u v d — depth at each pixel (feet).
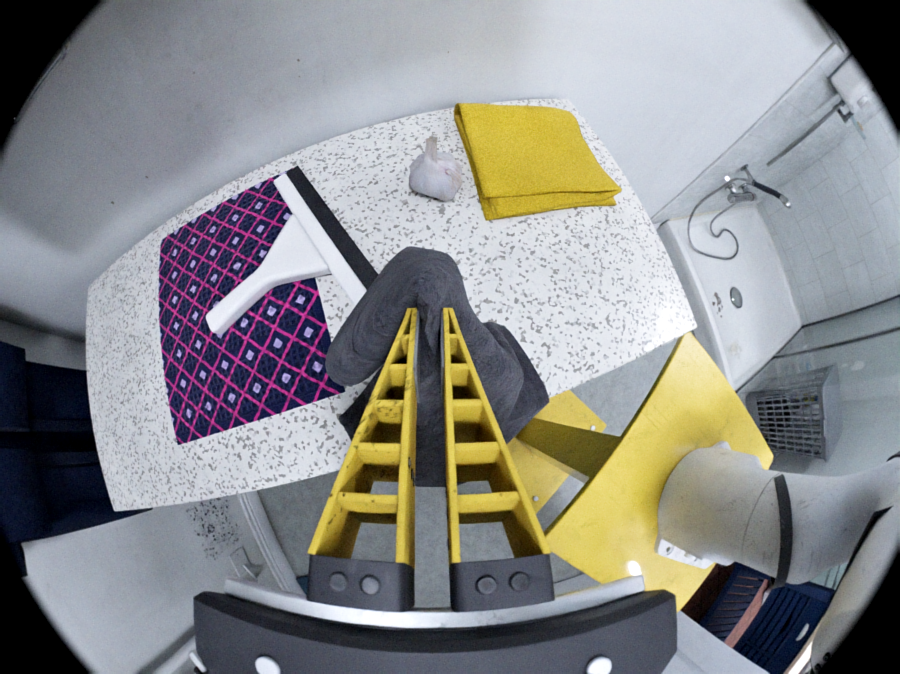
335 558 0.185
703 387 1.112
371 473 0.302
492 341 0.532
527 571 0.184
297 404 0.909
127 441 0.826
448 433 0.274
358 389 0.936
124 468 0.800
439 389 0.523
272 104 0.842
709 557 0.707
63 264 0.693
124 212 0.818
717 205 3.673
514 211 1.019
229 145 0.914
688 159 2.144
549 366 0.979
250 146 0.983
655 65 1.013
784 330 3.809
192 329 0.924
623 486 1.029
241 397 0.899
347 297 0.982
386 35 0.738
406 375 0.323
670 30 0.733
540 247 1.047
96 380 0.849
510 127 1.082
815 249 2.974
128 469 0.802
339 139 1.094
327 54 0.734
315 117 1.008
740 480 0.720
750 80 0.940
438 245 1.027
